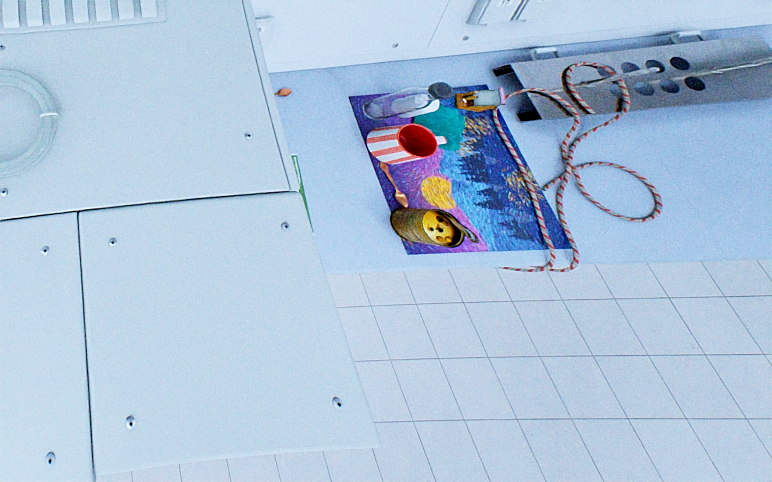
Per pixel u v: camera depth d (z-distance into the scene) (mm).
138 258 240
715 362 1636
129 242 243
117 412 217
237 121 270
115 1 296
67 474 209
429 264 861
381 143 896
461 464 1505
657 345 1644
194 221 248
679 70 965
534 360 1610
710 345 1652
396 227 868
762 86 956
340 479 1475
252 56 286
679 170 939
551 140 953
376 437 218
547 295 1679
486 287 1679
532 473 1509
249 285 237
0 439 213
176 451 213
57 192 251
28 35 288
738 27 1046
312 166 919
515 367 1600
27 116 267
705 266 1735
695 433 1568
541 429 1547
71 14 291
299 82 986
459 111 967
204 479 1459
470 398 1563
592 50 1024
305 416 219
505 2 925
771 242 899
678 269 1728
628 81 955
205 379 222
